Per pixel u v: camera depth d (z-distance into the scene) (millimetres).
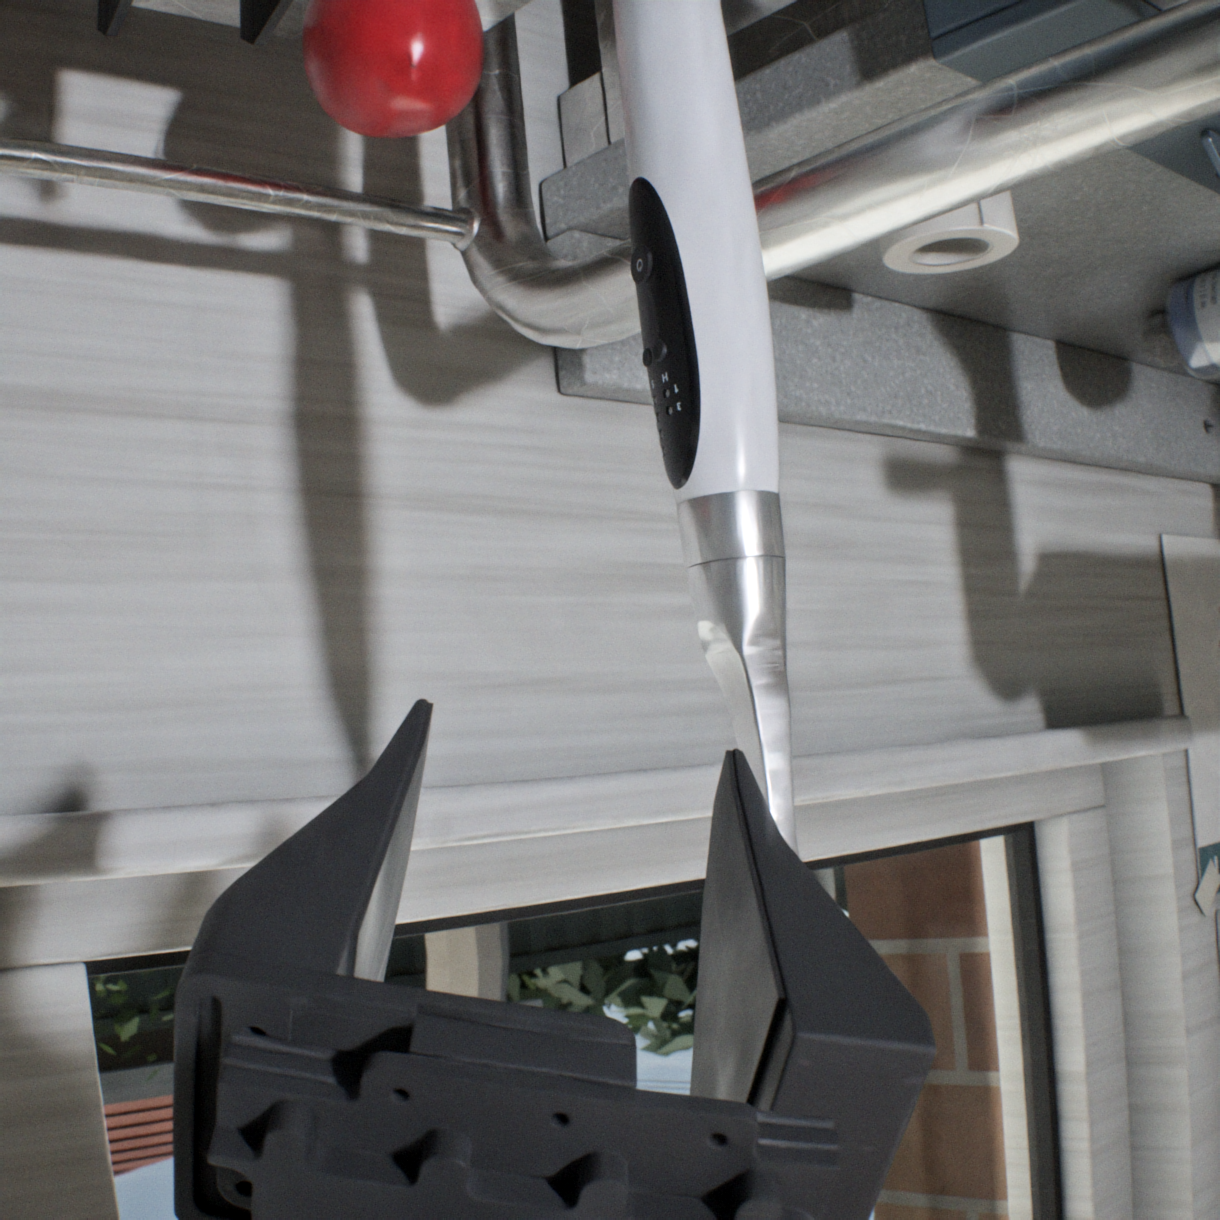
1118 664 829
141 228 481
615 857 625
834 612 675
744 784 267
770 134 510
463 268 567
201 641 475
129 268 476
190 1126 209
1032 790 826
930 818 763
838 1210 223
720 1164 195
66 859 412
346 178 538
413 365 545
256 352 504
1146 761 857
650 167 329
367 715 511
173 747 463
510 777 546
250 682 485
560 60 617
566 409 590
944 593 730
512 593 559
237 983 198
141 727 457
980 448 770
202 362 490
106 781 447
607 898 647
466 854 578
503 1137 193
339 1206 192
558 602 573
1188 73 298
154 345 479
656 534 611
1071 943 840
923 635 714
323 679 502
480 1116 192
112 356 468
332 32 378
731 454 320
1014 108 328
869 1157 218
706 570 321
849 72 482
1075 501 824
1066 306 741
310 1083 193
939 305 725
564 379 583
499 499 562
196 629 475
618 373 585
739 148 332
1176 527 900
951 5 438
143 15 490
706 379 321
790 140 516
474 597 548
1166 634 872
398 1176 192
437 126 401
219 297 497
